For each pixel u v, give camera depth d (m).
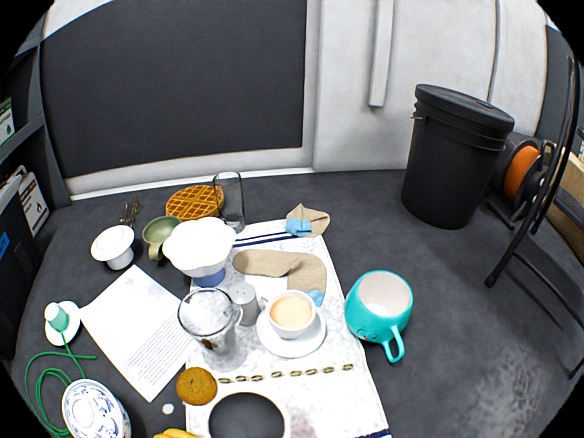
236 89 0.777
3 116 0.366
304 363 0.421
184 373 0.378
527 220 0.458
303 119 0.890
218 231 0.574
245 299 0.443
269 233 0.695
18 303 0.382
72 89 0.606
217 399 0.227
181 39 0.632
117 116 0.729
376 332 0.406
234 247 0.651
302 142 0.946
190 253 0.560
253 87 0.784
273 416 0.214
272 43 0.702
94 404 0.241
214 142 0.878
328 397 0.375
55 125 0.657
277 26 0.668
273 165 0.984
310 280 0.574
